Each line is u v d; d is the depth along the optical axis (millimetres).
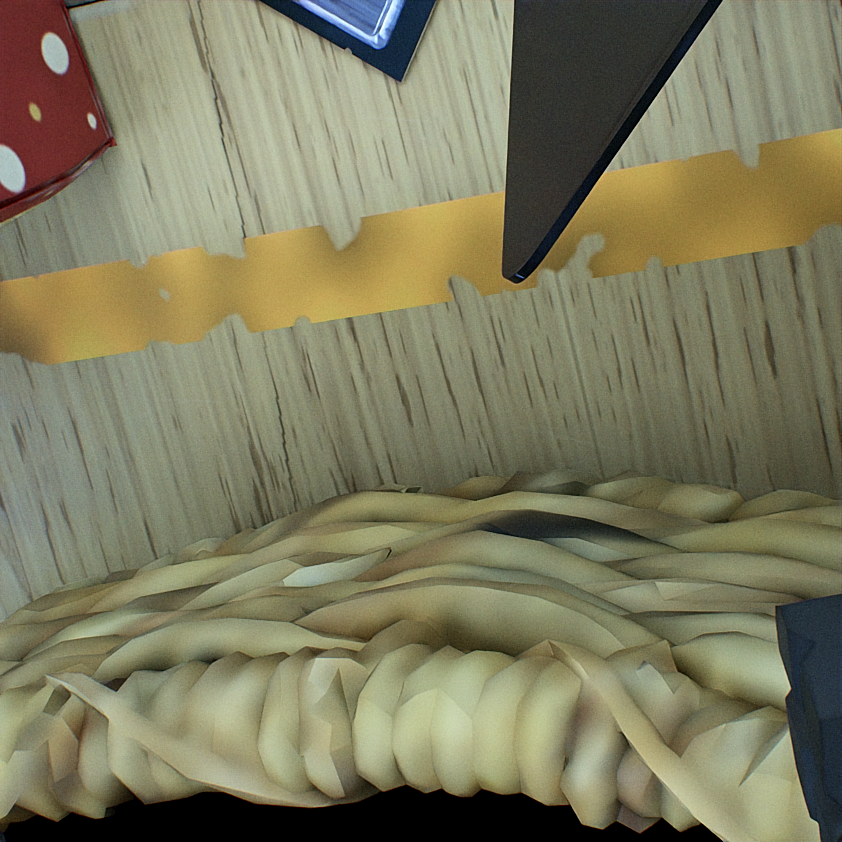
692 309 385
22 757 323
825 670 147
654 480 385
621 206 383
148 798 320
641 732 282
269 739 306
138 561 451
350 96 397
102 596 428
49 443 450
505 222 191
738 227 376
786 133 368
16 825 461
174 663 334
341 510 397
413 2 384
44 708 328
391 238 403
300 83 400
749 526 355
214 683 315
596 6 199
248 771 312
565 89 195
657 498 382
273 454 429
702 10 165
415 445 416
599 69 186
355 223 405
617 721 284
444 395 410
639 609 334
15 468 456
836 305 374
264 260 415
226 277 420
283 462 429
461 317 403
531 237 180
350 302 411
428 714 299
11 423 452
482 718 295
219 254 419
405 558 357
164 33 408
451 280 401
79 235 430
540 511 366
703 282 382
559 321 395
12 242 437
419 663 308
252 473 433
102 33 413
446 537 356
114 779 321
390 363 412
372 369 414
